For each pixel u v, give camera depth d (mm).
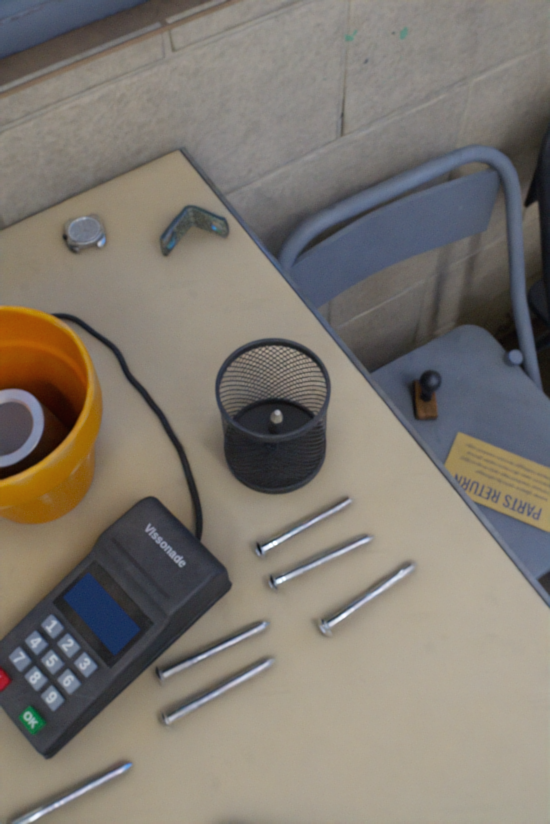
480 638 600
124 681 563
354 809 545
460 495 657
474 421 1215
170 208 799
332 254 1033
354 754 562
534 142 1260
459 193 1077
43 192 797
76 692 547
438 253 1358
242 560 629
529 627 604
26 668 557
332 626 594
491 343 1281
